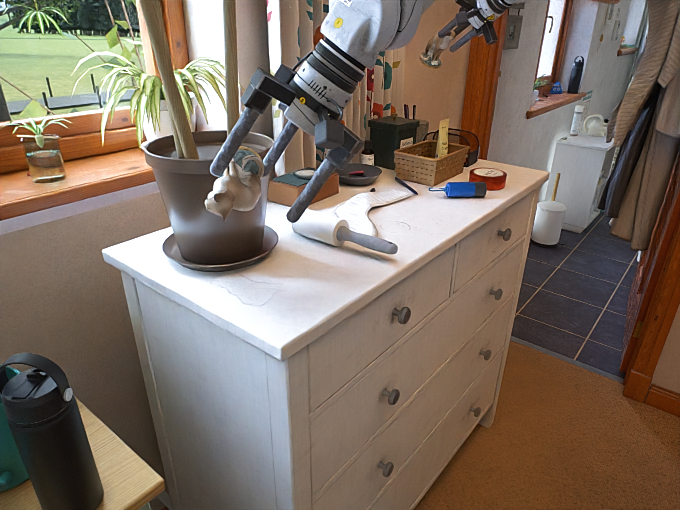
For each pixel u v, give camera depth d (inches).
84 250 38.55
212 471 38.32
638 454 66.18
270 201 44.48
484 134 79.13
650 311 72.44
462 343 49.57
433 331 42.29
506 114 100.04
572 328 93.49
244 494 36.01
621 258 121.74
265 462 32.14
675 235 67.01
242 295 29.41
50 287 37.26
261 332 25.99
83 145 43.23
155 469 51.36
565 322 95.33
